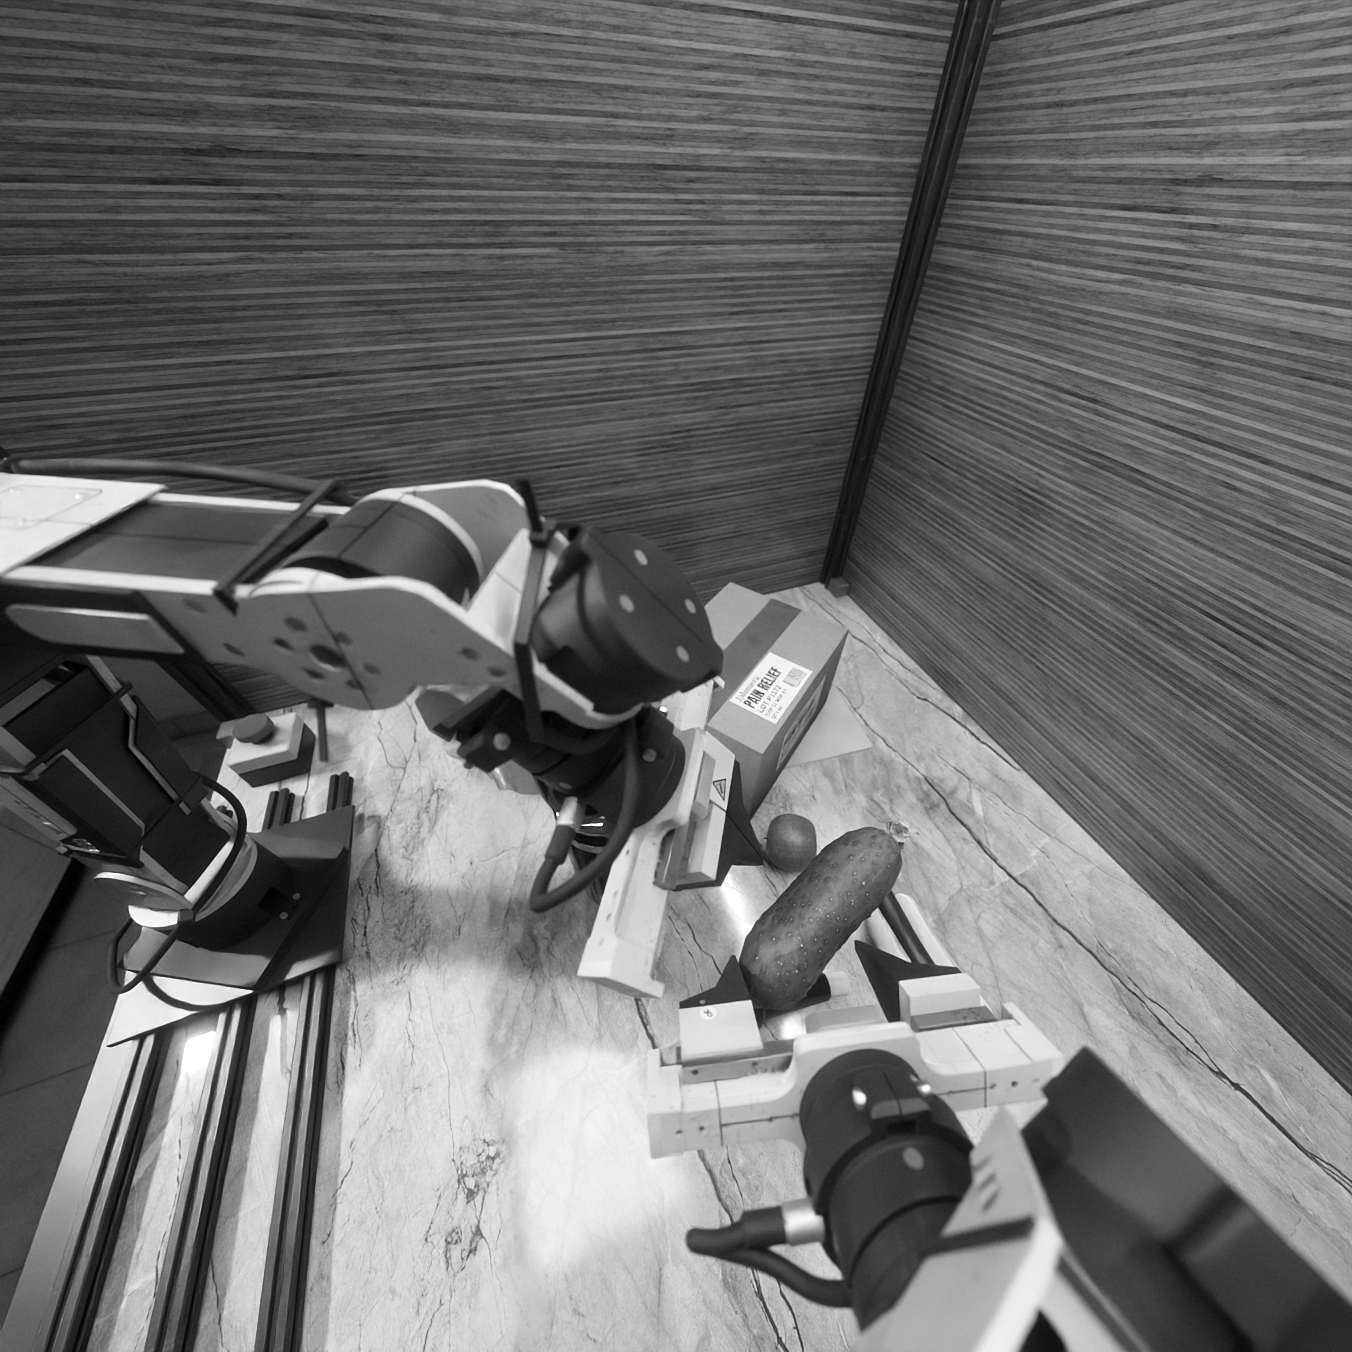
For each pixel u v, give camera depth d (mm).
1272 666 426
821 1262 375
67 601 161
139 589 158
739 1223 174
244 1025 463
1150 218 426
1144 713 529
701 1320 355
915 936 500
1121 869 595
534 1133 421
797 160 532
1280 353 377
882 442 782
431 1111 430
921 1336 99
